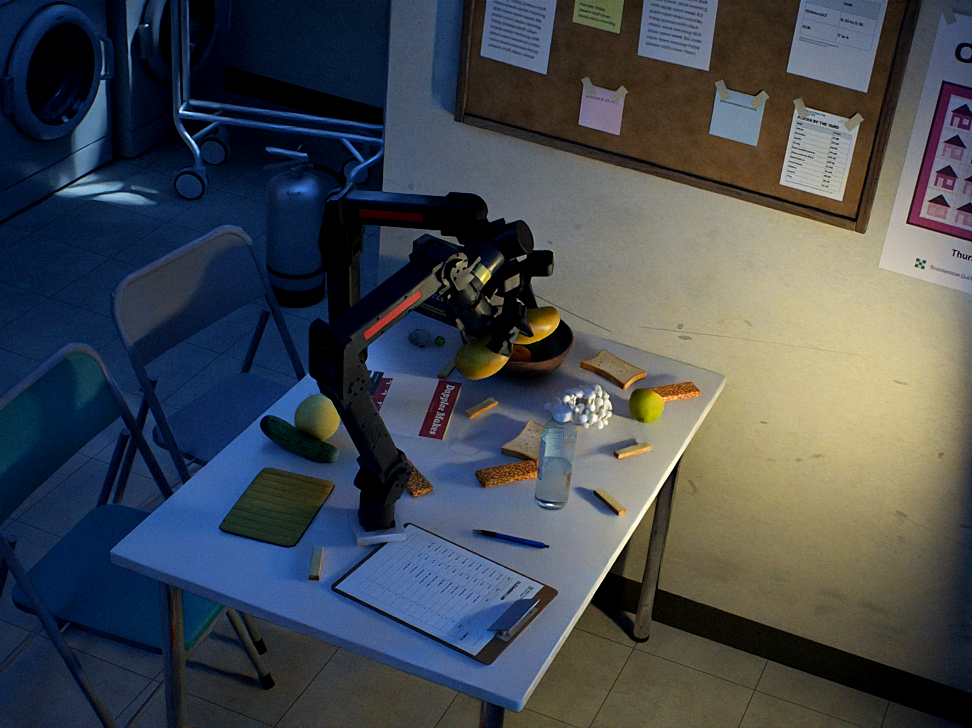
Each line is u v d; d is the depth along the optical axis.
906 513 3.281
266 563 2.525
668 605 3.629
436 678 2.376
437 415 2.960
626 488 2.854
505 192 3.217
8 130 4.709
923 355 3.079
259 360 4.376
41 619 2.709
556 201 3.186
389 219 2.649
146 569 2.480
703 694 3.477
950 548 3.287
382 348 3.144
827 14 2.779
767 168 2.973
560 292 3.295
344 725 3.233
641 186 3.102
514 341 2.546
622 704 3.411
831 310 3.098
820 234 3.023
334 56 5.750
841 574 3.419
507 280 2.555
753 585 3.518
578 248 3.225
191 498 2.639
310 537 2.599
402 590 2.512
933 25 2.742
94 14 4.943
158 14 5.128
